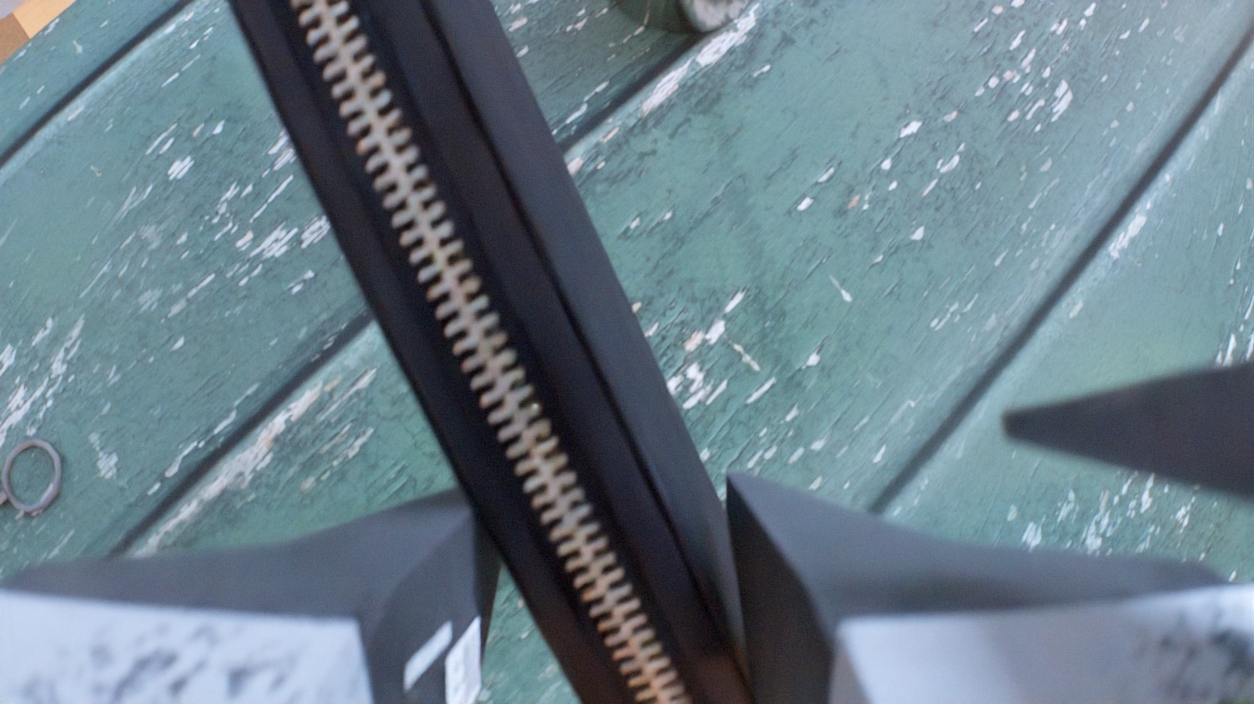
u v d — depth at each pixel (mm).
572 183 148
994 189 301
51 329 270
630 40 310
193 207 284
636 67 307
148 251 279
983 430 276
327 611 53
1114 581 54
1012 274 292
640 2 297
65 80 297
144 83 297
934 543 67
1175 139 313
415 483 263
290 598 54
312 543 69
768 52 312
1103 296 292
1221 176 310
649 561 84
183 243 281
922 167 302
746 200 294
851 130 304
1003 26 322
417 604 61
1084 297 291
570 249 96
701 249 289
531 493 83
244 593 55
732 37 313
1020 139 308
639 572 85
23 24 1128
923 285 289
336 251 282
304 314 276
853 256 291
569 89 303
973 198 299
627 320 132
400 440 266
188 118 294
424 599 64
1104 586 53
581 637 86
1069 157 307
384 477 263
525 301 79
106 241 279
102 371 267
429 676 64
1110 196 303
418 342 80
